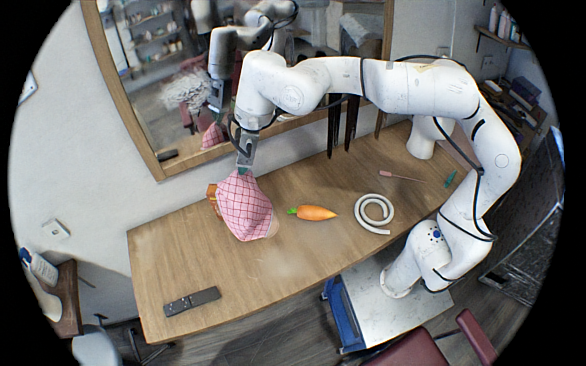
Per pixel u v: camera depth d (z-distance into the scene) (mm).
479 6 684
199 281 610
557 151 637
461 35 783
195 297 560
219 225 727
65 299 542
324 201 758
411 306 653
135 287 591
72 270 627
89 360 568
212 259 654
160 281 608
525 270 837
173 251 673
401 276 602
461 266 378
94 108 436
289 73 367
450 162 822
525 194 942
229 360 1078
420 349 675
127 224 710
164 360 1044
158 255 664
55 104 363
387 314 650
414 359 652
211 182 768
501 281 1029
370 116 891
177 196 740
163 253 669
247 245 679
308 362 1059
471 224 382
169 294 583
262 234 689
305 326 1206
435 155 851
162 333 504
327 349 1101
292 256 649
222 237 700
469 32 788
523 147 741
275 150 800
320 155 888
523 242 785
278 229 707
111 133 502
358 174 818
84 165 506
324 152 897
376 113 894
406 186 768
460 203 401
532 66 950
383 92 333
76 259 678
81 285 779
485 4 684
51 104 355
